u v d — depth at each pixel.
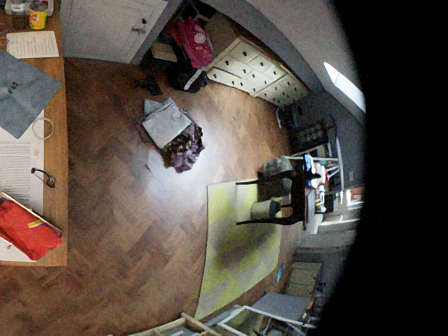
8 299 1.156
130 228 1.279
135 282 1.172
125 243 1.252
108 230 1.279
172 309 1.080
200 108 1.524
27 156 0.648
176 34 1.236
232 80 1.420
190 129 1.262
